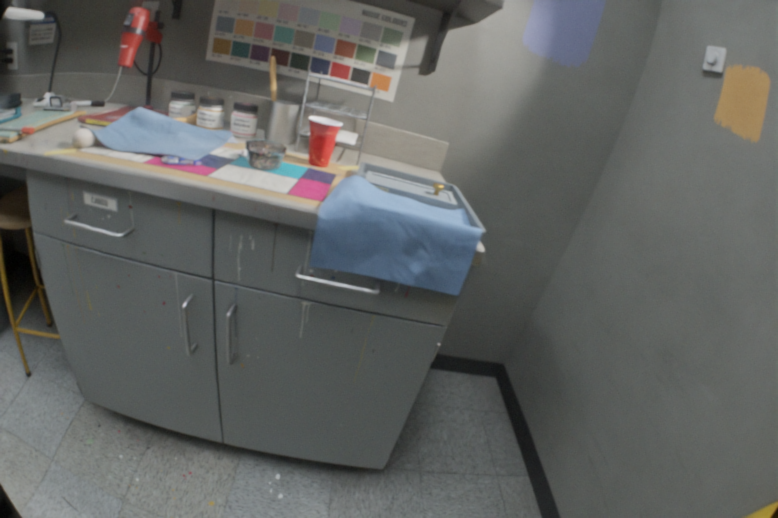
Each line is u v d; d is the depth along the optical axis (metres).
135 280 0.642
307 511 0.894
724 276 0.640
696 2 0.702
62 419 0.806
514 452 1.265
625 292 0.962
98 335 0.711
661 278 0.837
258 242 0.614
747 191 0.594
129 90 0.950
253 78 0.990
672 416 0.689
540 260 1.336
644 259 0.912
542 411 1.219
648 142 0.959
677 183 0.828
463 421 1.354
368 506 0.957
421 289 0.674
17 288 1.136
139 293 0.657
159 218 0.582
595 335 1.050
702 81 0.738
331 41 0.953
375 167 0.851
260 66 0.974
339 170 0.833
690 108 0.790
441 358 1.556
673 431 0.671
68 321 0.691
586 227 1.214
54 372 0.934
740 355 0.548
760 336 0.504
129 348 0.730
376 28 0.941
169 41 0.910
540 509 1.044
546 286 1.397
